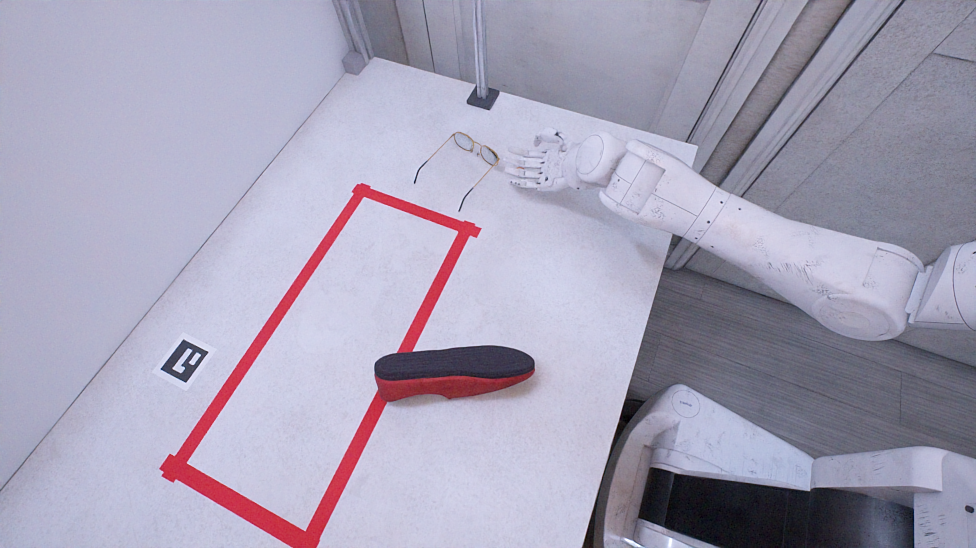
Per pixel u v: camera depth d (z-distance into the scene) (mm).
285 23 857
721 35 875
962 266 413
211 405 716
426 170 921
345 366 736
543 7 992
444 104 1008
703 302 1540
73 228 638
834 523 529
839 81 858
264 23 813
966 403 1355
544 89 1186
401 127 980
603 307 766
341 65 1050
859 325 504
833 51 803
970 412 1343
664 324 1510
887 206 1050
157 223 756
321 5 926
